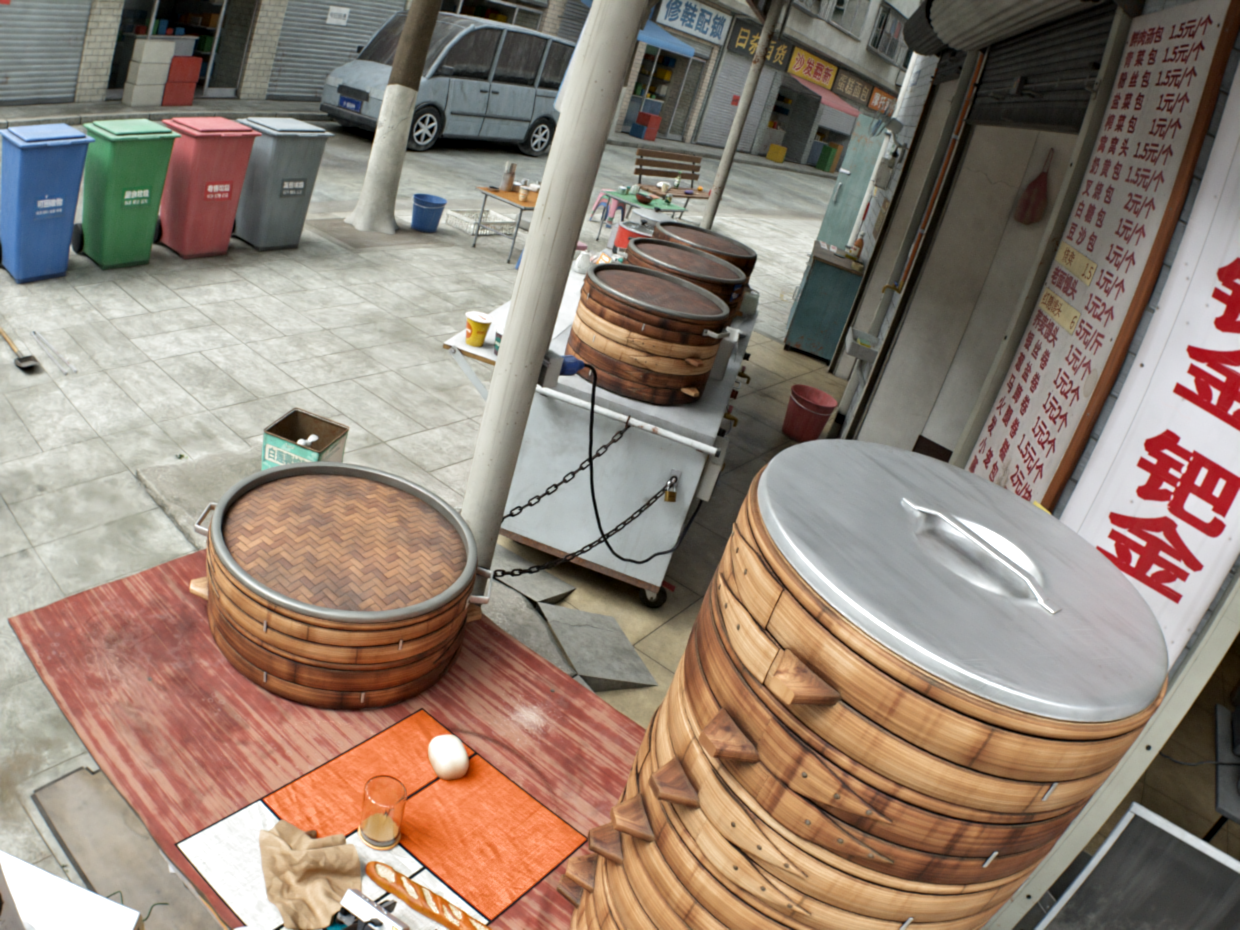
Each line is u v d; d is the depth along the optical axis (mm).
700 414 3022
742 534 881
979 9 2678
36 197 3981
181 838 1132
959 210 4085
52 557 2478
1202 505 1489
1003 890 804
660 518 3030
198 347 4127
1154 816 1769
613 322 2874
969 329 4299
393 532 1642
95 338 3885
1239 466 1428
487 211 7965
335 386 4179
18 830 1604
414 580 1549
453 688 1636
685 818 902
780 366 6534
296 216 5753
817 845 783
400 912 1160
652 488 2994
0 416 3035
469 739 1530
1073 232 1993
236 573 1396
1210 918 1681
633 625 3171
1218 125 1315
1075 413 1679
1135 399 1532
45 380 3395
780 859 802
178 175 4961
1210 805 2980
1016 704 672
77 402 3331
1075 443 1616
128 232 4675
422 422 4106
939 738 693
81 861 1616
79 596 1491
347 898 986
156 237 5241
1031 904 1829
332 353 4512
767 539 825
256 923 1053
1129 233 1611
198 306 4574
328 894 1121
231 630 1447
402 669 1506
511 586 3023
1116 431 1568
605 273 3076
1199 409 1458
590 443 2560
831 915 798
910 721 700
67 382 3443
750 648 815
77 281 4427
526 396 2240
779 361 6644
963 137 3982
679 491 2976
